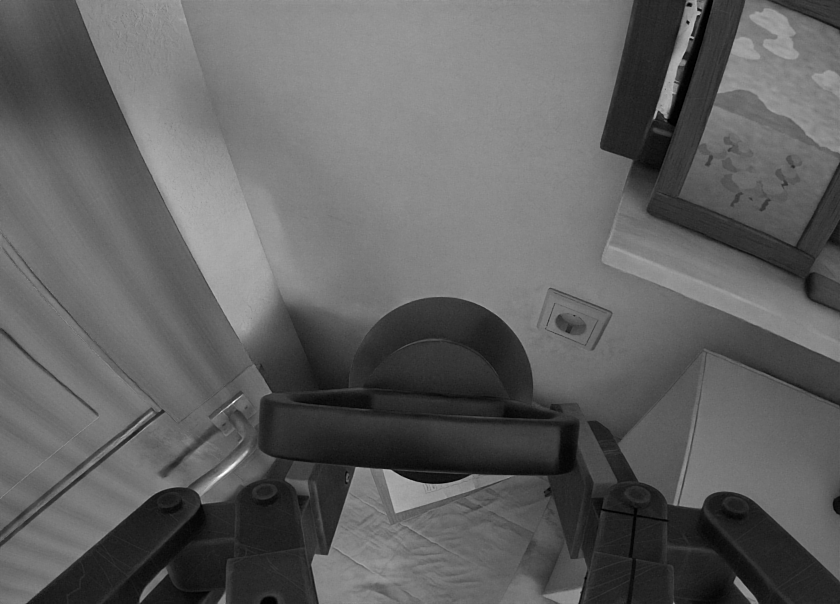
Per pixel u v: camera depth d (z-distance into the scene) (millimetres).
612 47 297
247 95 544
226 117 598
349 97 468
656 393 552
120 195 284
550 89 351
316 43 433
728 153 246
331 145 538
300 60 460
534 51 333
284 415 84
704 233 279
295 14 416
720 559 63
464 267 578
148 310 354
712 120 241
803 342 238
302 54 452
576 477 89
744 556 55
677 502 273
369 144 506
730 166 250
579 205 421
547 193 431
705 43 215
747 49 206
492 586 525
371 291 738
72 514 393
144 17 439
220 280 755
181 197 612
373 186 555
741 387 323
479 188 472
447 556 554
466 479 616
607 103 333
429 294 661
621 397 598
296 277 842
